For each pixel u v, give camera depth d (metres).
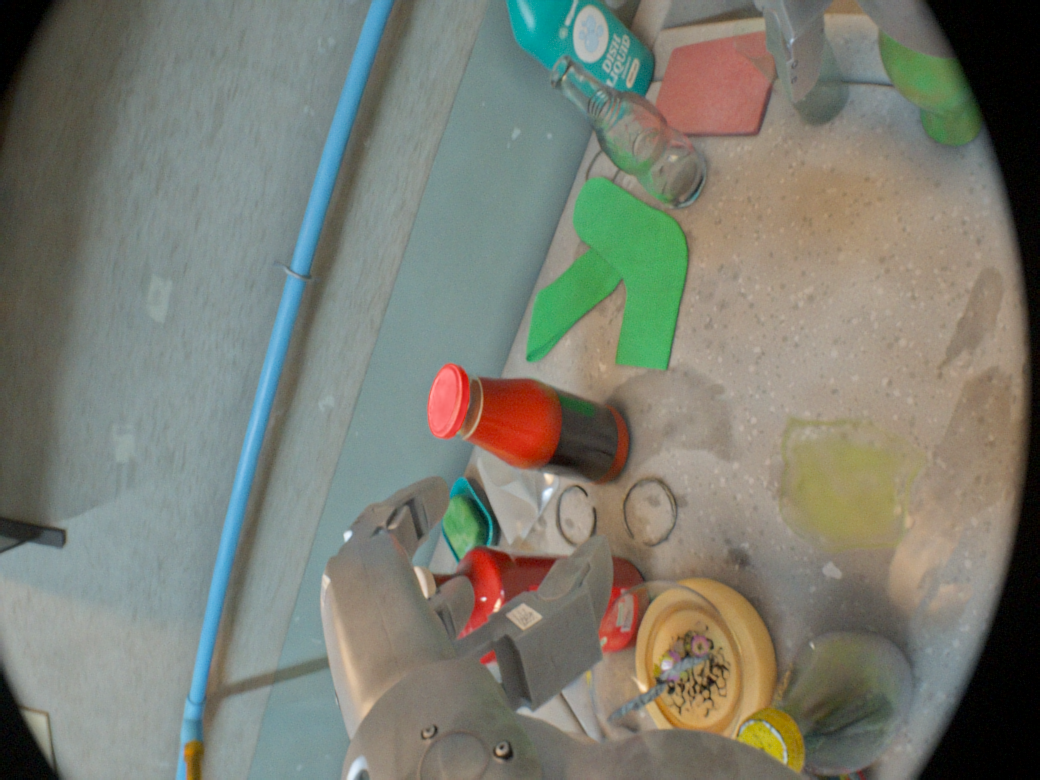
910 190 0.323
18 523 0.479
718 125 0.473
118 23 0.389
